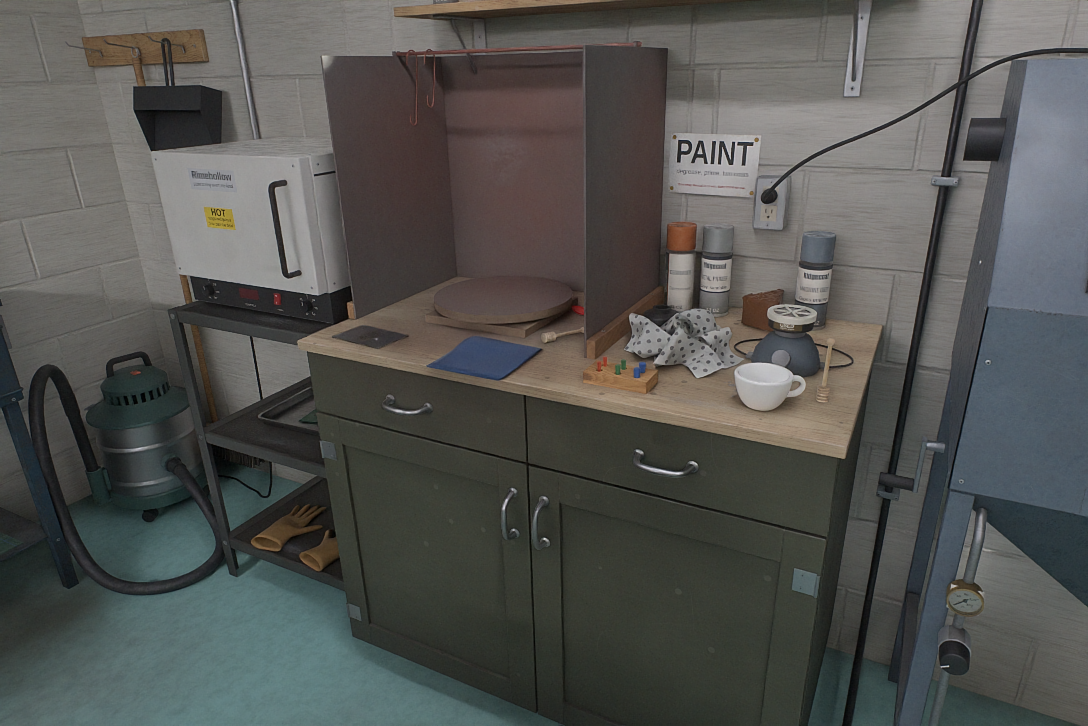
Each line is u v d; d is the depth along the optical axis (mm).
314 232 1639
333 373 1547
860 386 1260
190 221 1801
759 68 1494
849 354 1399
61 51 2365
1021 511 1003
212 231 1776
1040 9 1253
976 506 1036
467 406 1400
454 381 1393
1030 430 951
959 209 1414
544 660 1552
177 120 2265
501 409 1363
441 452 1478
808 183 1527
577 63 1634
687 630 1350
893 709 1716
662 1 1411
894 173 1448
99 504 2468
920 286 1494
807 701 1398
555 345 1482
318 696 1792
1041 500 975
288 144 1874
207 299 1934
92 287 2575
